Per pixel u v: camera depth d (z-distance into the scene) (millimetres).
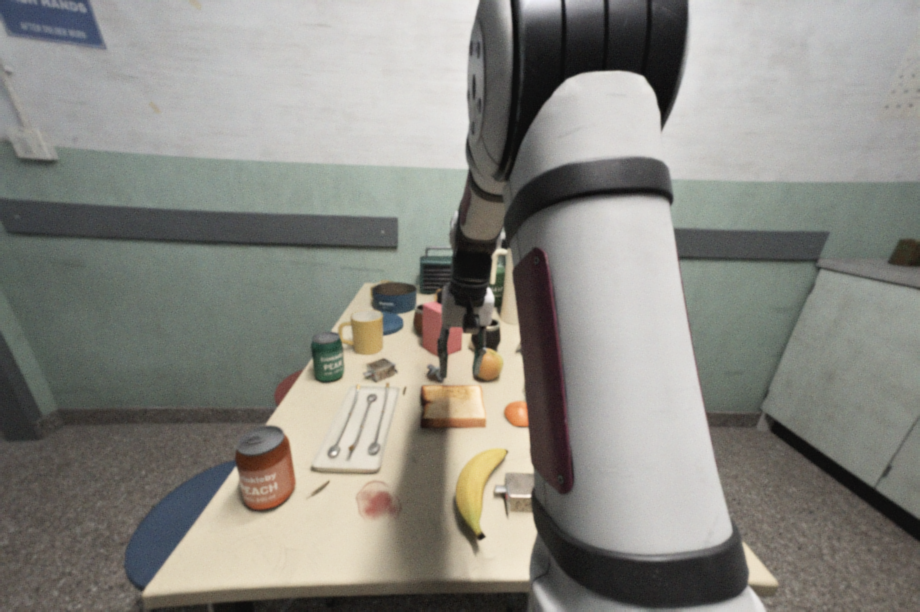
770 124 1364
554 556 153
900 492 1318
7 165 1324
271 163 1343
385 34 1215
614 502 133
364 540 454
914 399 1279
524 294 180
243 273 1487
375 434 633
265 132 1306
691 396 141
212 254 1455
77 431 1663
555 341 152
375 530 468
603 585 131
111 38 1202
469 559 437
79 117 1276
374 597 1054
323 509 493
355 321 879
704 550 129
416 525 477
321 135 1316
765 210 1478
